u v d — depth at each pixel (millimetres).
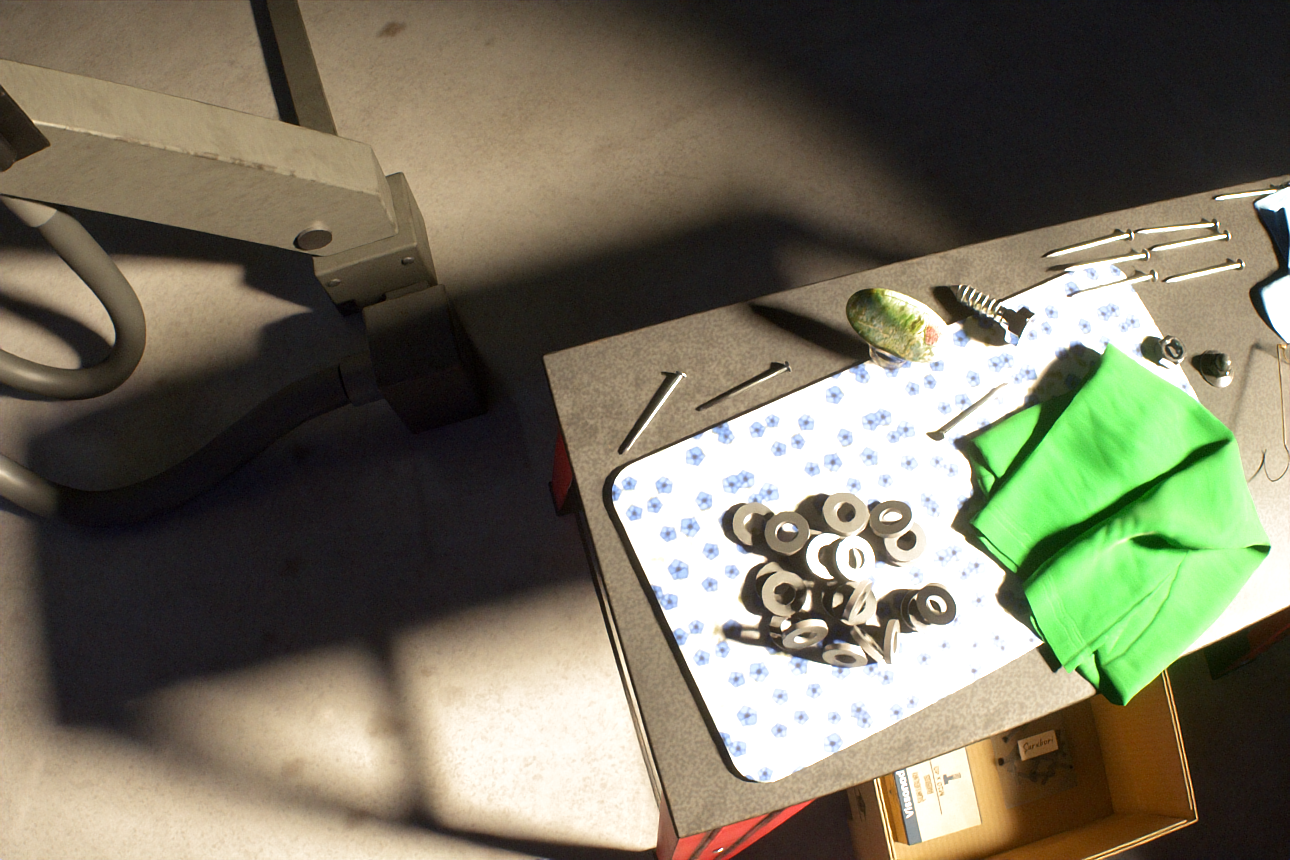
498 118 1430
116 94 888
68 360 1346
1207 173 1368
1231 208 679
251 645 1210
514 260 1355
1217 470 580
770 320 662
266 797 1150
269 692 1191
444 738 1168
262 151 1017
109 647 1213
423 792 1149
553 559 1230
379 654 1202
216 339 1342
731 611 601
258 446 1216
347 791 1151
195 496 1243
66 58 1541
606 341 662
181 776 1159
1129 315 649
